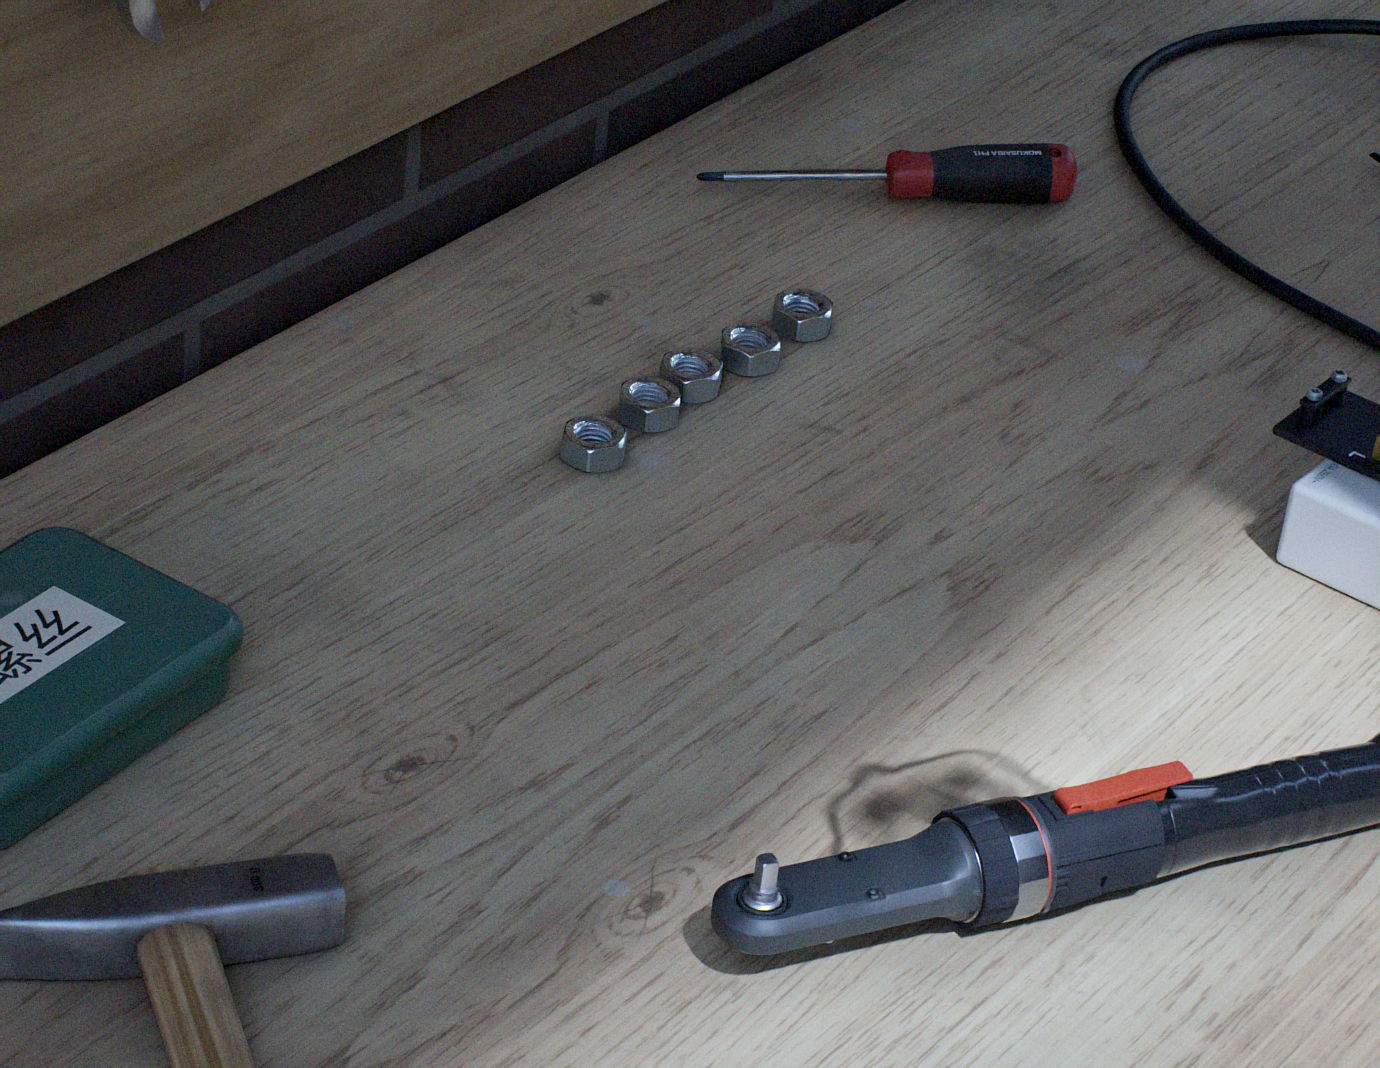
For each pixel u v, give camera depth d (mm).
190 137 1271
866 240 1468
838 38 1616
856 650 1234
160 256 1309
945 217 1489
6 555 1184
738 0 1556
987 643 1244
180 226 1287
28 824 1111
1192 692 1231
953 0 1658
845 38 1617
